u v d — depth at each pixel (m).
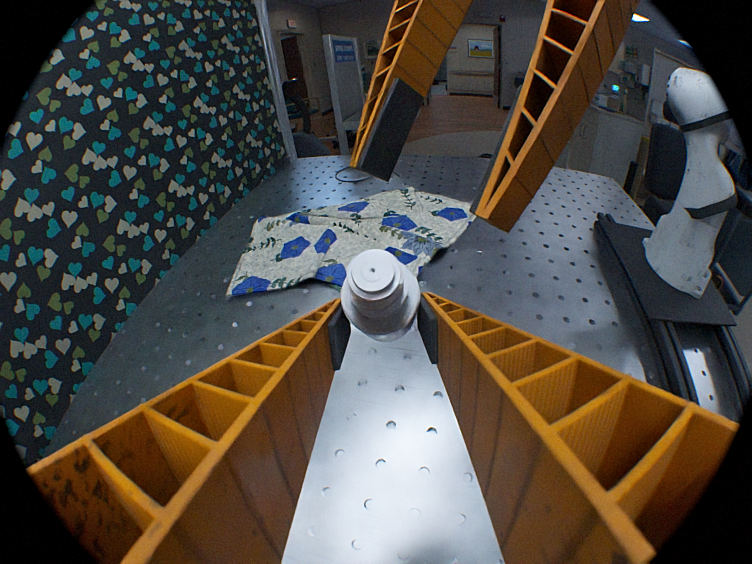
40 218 0.271
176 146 0.573
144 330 0.473
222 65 0.632
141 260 0.534
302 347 0.053
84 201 0.364
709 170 0.211
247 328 0.456
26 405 0.224
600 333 0.361
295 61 5.054
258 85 0.813
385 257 0.067
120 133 0.408
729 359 0.217
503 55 4.723
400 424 0.318
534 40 4.219
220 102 0.676
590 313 0.393
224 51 0.616
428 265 0.533
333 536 0.223
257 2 0.638
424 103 6.091
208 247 0.674
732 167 1.231
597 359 0.331
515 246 0.540
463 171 0.836
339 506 0.249
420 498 0.249
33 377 0.254
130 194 0.476
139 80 0.403
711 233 0.249
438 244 0.543
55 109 0.237
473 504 0.234
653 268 0.378
